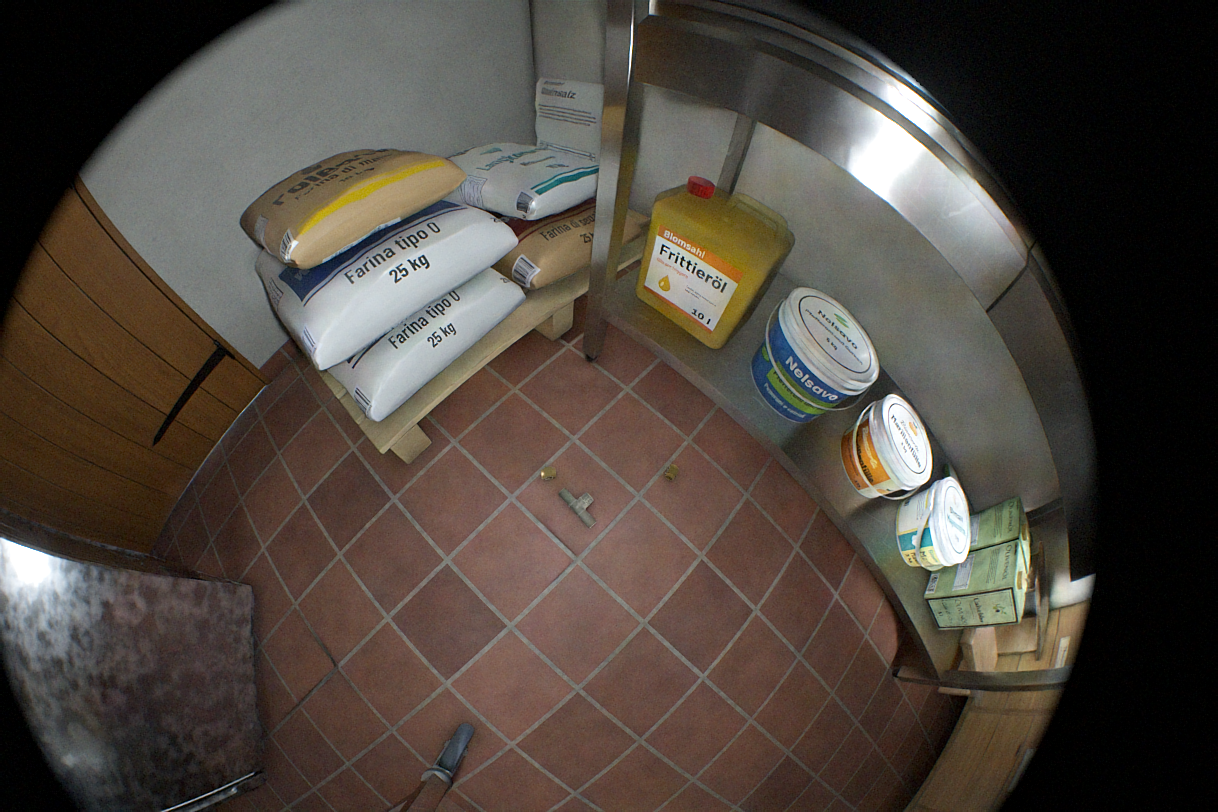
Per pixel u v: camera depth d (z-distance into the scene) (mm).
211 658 501
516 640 687
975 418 379
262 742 601
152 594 369
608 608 697
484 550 741
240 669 589
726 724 604
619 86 203
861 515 503
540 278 656
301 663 677
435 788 435
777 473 758
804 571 688
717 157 536
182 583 460
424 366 613
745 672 636
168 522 800
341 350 446
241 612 639
